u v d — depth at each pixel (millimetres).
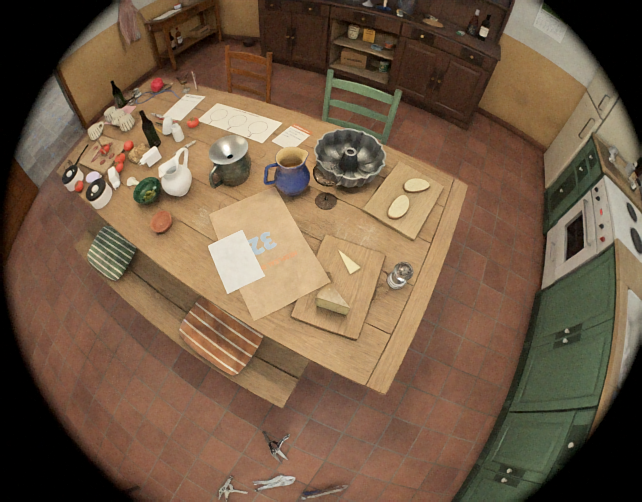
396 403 1445
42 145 2284
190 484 1106
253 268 950
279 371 1094
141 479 1044
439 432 1358
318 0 1913
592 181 1375
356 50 2535
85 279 1616
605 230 1123
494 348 1593
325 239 994
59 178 2023
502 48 1874
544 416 963
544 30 1418
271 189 1091
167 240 978
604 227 1140
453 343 1608
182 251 963
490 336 1629
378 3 1971
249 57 1423
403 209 1049
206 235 996
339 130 1121
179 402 1356
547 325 1416
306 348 851
